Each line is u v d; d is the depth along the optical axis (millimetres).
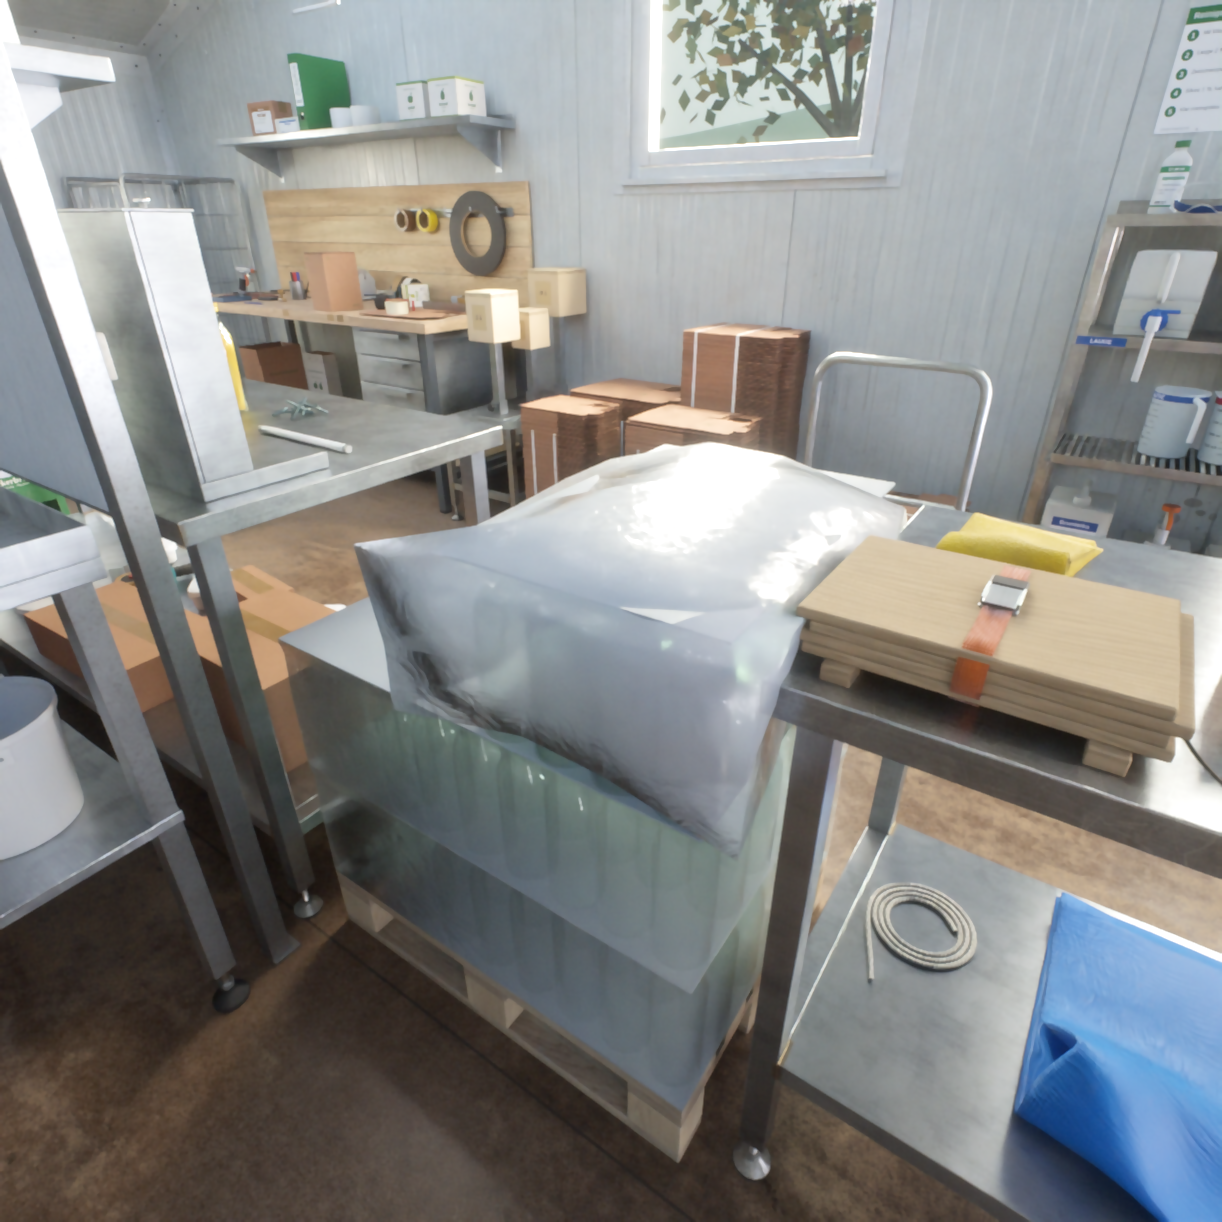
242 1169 1130
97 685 1016
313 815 1472
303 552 3239
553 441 2998
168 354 1047
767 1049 973
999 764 598
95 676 1011
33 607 2113
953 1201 1091
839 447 3130
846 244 2808
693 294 3232
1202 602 841
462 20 3351
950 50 2408
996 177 2468
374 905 1446
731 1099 1217
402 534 3424
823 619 684
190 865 1211
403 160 3854
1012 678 606
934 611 683
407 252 4043
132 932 1507
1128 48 2175
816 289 2932
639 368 3533
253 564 3126
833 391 3051
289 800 1412
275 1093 1228
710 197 3029
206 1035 1316
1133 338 2166
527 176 3475
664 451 1234
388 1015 1347
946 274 2659
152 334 1037
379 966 1435
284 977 1415
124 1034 1318
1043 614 677
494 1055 1282
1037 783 586
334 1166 1133
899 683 694
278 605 1793
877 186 2668
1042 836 1735
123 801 1187
